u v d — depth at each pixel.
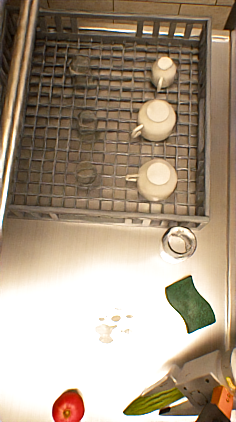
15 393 0.788
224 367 0.602
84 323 0.821
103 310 0.828
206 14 1.148
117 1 1.126
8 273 0.848
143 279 0.843
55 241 0.865
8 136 0.389
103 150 0.904
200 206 0.846
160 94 0.955
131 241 0.864
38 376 0.796
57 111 0.945
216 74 0.968
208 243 0.862
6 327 0.820
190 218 0.774
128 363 0.801
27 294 0.837
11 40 0.942
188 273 0.846
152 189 0.828
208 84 0.849
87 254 0.858
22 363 0.802
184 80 0.949
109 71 0.972
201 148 0.887
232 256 0.841
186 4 1.117
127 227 0.872
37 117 0.933
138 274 0.846
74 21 0.923
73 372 0.797
